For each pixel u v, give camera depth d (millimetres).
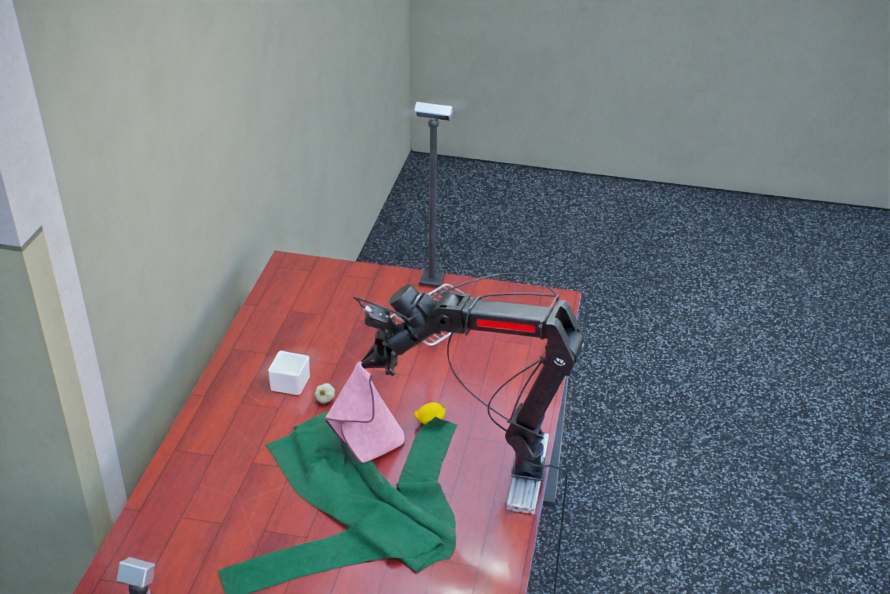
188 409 2696
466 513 2452
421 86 5020
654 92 4803
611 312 4313
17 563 2706
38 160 2127
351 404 2490
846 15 4457
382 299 3048
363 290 3078
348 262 3180
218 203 3013
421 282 3094
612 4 4619
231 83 2986
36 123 2104
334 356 2857
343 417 2499
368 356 2457
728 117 4800
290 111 3481
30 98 2074
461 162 5177
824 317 4313
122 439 2652
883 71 4555
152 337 2728
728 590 3296
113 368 2550
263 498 2477
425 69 4967
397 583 2302
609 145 4993
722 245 4682
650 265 4561
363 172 4446
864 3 4418
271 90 3290
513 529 2419
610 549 3402
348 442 2530
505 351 2885
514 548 2379
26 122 2072
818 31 4514
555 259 4583
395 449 2601
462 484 2519
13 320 2230
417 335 2382
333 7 3764
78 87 2231
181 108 2704
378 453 2551
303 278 3116
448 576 2318
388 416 2555
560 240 4692
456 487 2511
